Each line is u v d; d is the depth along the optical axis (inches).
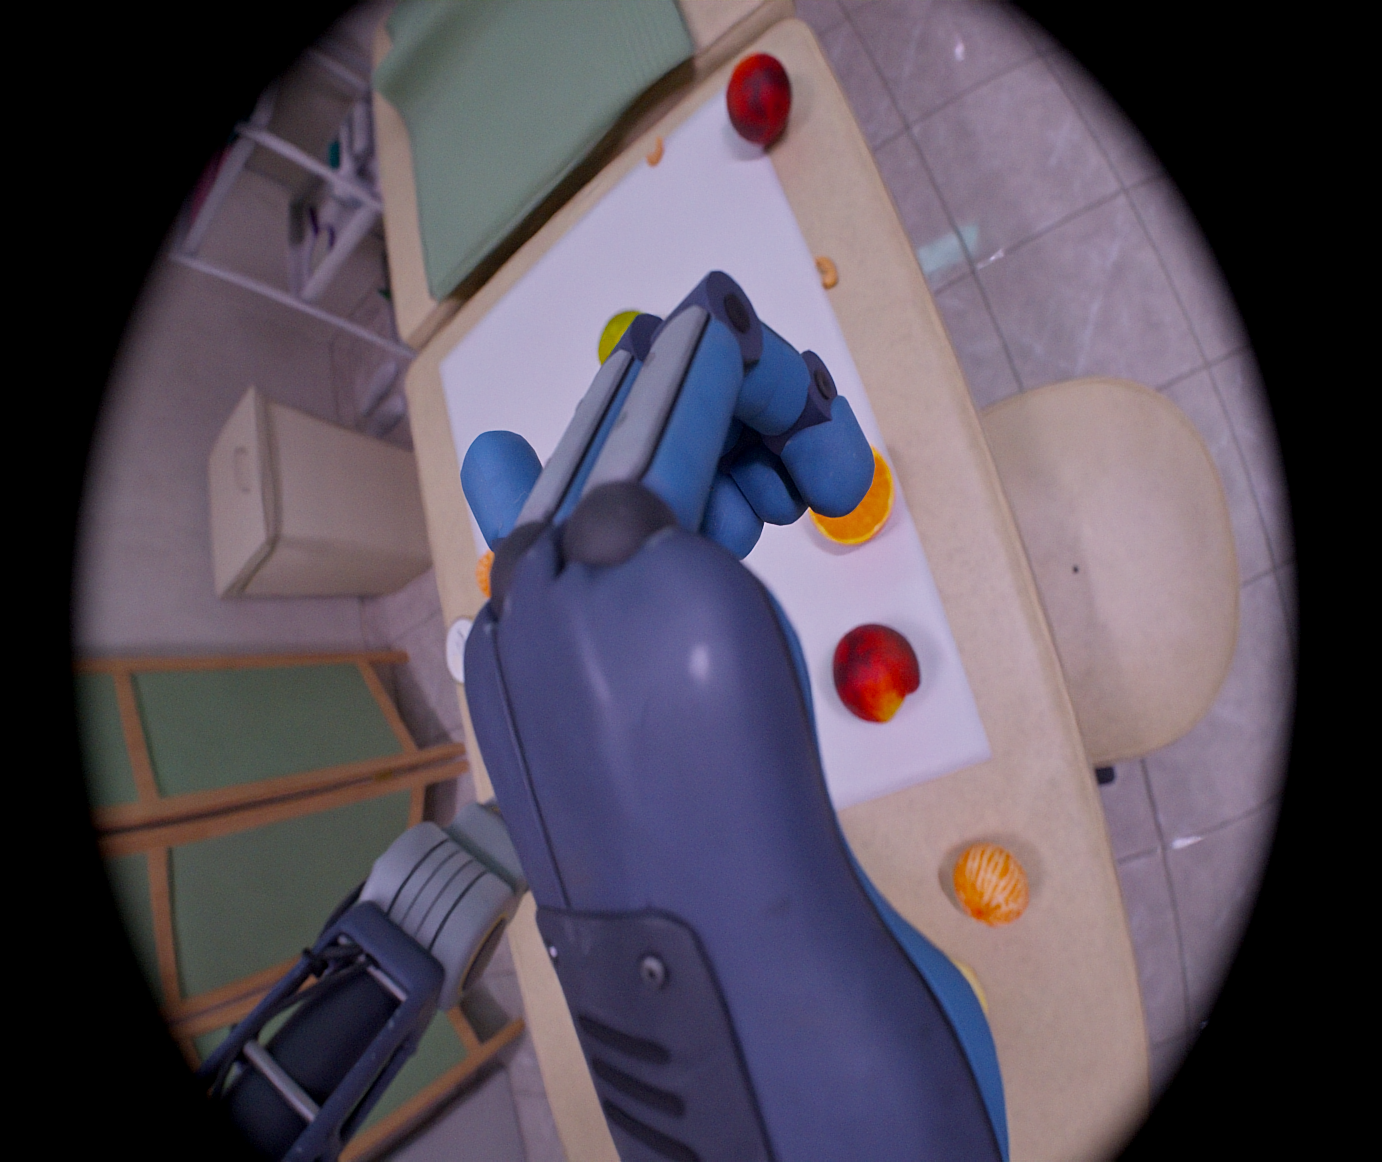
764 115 18.18
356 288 72.60
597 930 2.26
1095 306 36.09
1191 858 33.06
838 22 44.76
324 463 56.99
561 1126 25.07
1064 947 15.41
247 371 65.91
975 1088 2.08
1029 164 37.82
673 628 1.99
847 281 18.71
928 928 17.37
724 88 20.87
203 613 54.88
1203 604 18.89
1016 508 22.21
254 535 49.34
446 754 64.16
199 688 48.04
